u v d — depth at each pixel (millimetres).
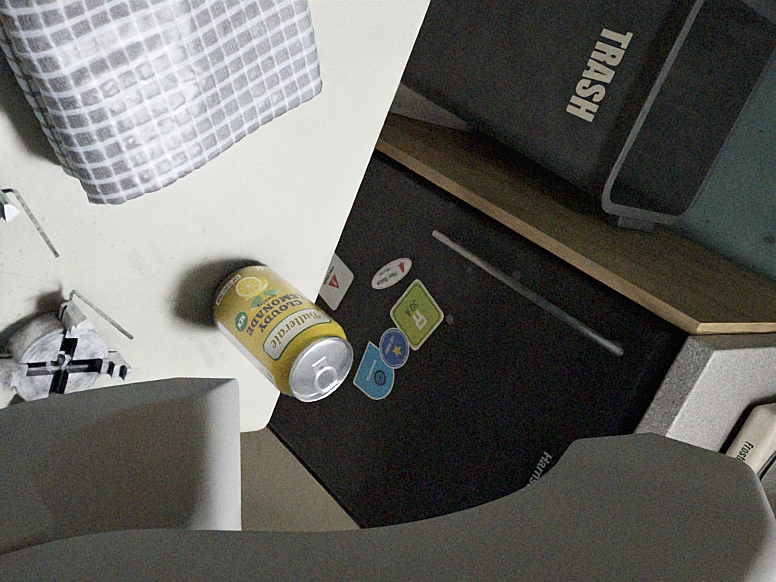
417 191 1300
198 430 131
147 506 121
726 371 992
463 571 72
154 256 600
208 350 679
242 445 1615
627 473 100
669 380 974
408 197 1313
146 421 119
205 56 472
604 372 1065
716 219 1567
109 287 589
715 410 1038
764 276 1504
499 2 1482
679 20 1234
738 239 1537
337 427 1412
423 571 72
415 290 1293
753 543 82
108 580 70
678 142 1530
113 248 575
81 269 568
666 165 1545
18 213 520
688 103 1519
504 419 1171
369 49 632
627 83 1290
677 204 1524
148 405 119
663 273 1173
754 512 92
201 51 469
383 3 619
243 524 1605
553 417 1116
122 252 582
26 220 526
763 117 1514
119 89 448
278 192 644
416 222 1299
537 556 75
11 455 94
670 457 114
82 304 582
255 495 1581
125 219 570
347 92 639
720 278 1313
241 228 638
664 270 1198
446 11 1574
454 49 1555
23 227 527
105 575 70
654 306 1010
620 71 1300
